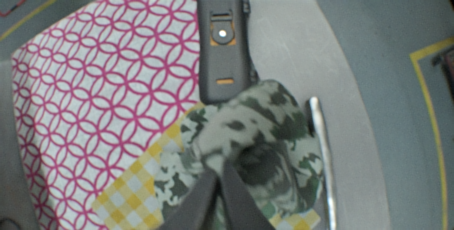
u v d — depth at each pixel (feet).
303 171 0.863
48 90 1.245
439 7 3.294
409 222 3.094
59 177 1.171
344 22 3.814
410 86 3.416
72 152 1.172
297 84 1.028
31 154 1.222
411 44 3.469
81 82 1.208
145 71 1.151
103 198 1.111
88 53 1.223
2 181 1.257
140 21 1.191
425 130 3.246
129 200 1.088
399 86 3.475
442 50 3.245
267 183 0.422
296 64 1.038
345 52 3.761
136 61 1.166
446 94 3.158
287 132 0.459
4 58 5.159
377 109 3.539
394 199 3.259
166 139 1.091
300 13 1.059
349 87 0.980
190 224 0.242
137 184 1.090
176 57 1.132
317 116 0.935
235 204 0.263
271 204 0.975
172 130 1.087
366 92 3.614
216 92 0.964
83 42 1.239
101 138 1.151
